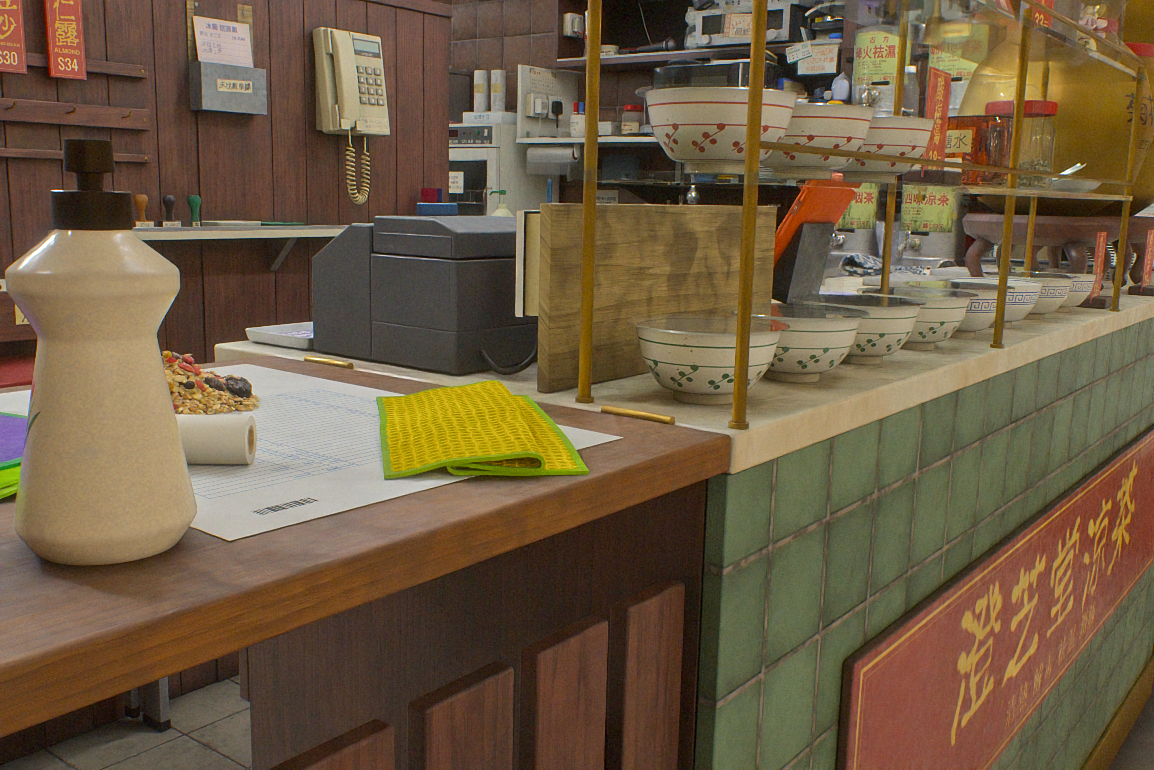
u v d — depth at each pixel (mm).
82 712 2118
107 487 448
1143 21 2048
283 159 2325
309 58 2345
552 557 859
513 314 986
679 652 777
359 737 542
